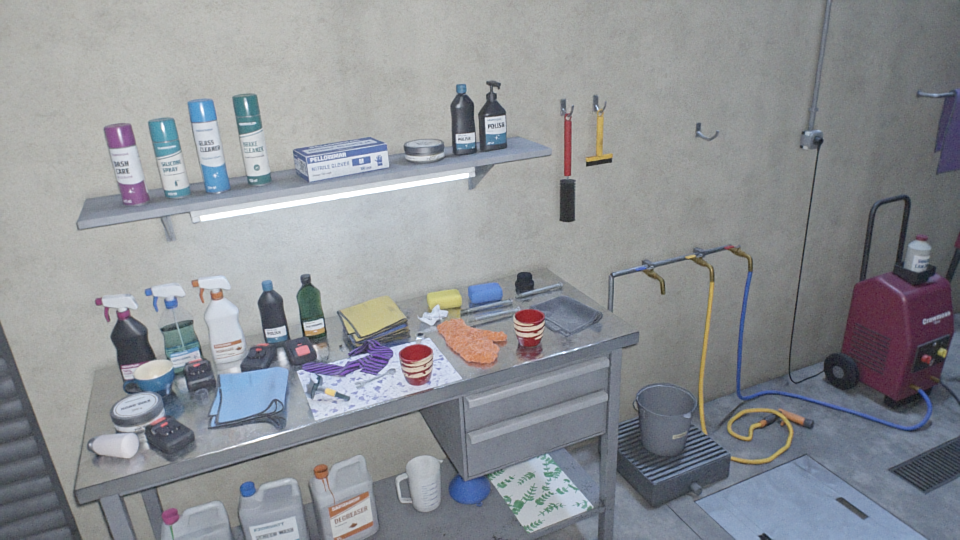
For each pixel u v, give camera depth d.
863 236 3.170
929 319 2.823
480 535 2.148
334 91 1.914
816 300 3.187
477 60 2.061
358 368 1.838
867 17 2.688
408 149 1.919
